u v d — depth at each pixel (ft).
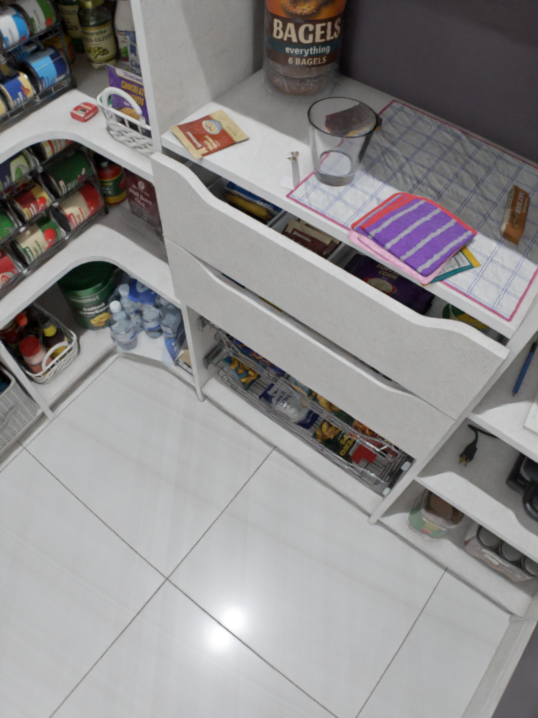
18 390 4.587
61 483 4.975
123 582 4.504
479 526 4.209
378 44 2.795
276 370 4.427
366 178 2.560
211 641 4.267
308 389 4.296
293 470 5.102
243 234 2.746
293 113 2.848
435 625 4.348
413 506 4.431
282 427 5.022
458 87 2.682
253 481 5.036
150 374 5.632
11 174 3.496
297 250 2.589
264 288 2.989
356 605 4.442
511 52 2.371
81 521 4.782
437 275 2.225
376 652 4.234
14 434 4.863
